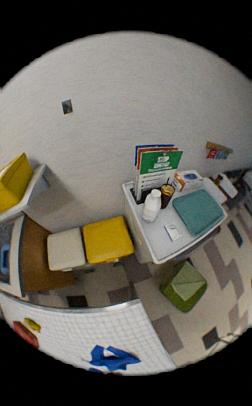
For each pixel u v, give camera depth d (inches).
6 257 13.98
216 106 11.59
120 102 10.82
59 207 24.44
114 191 27.93
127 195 21.41
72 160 16.38
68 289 32.22
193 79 6.51
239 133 19.94
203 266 39.49
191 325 17.95
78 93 7.35
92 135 14.21
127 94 9.82
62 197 22.30
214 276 34.30
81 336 6.10
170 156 14.01
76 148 14.89
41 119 7.74
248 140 24.46
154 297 32.66
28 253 16.19
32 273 14.08
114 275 39.71
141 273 40.51
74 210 27.95
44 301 23.26
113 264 40.70
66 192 21.69
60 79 3.92
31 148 10.27
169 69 5.48
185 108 13.12
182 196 21.24
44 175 15.65
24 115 5.20
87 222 35.90
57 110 8.10
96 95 8.70
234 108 10.21
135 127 15.46
